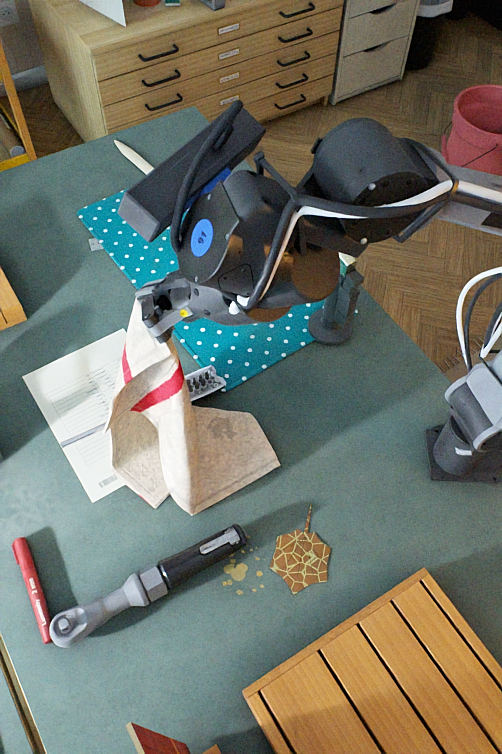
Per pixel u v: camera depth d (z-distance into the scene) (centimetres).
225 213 38.5
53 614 77.4
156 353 62.4
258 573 80.7
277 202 38.4
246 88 232.3
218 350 99.5
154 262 109.4
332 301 95.1
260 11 212.4
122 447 85.2
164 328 51.7
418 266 214.2
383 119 258.6
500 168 225.2
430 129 255.6
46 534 82.9
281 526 84.2
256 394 95.4
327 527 84.2
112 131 215.2
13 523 83.6
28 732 71.2
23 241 111.8
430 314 202.8
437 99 267.0
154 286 57.3
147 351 62.8
